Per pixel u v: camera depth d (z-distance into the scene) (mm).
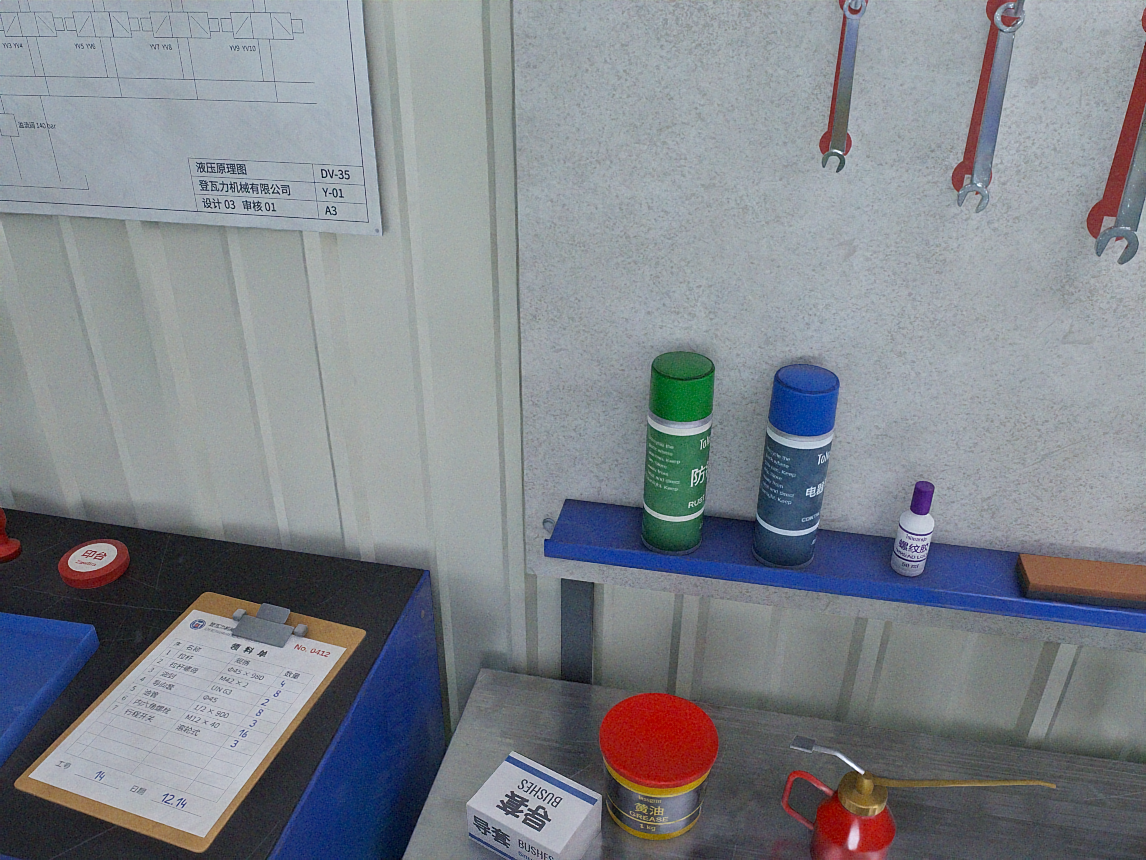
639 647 1278
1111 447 951
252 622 1124
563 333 1017
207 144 1029
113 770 938
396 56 956
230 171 1040
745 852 1049
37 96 1043
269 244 1096
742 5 825
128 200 1084
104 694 1028
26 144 1075
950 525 1033
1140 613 915
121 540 1277
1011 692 1188
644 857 1044
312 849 948
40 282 1190
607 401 1046
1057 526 1007
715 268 948
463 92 964
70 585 1188
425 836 1066
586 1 850
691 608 1207
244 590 1189
